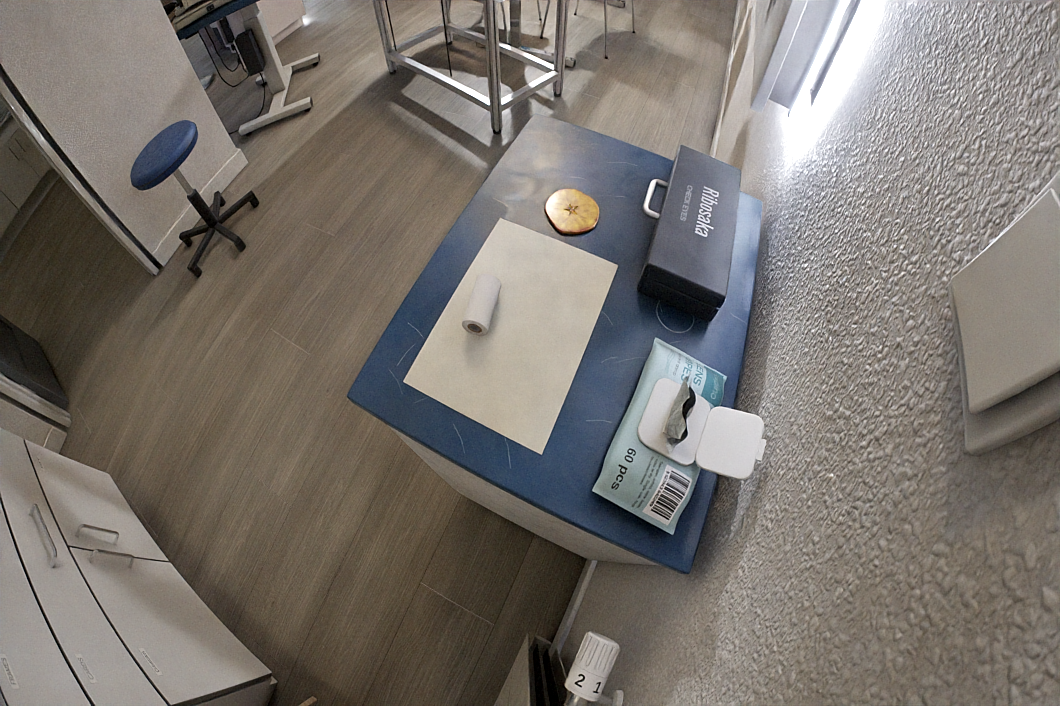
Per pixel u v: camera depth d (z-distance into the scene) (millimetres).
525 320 455
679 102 1906
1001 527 79
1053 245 67
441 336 446
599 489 361
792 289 389
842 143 328
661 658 344
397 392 419
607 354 438
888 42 237
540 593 991
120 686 363
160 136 1103
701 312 446
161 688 446
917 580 113
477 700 866
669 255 431
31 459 590
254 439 1148
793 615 192
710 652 264
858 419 207
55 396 1075
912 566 120
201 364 1256
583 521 366
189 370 1245
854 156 296
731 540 326
